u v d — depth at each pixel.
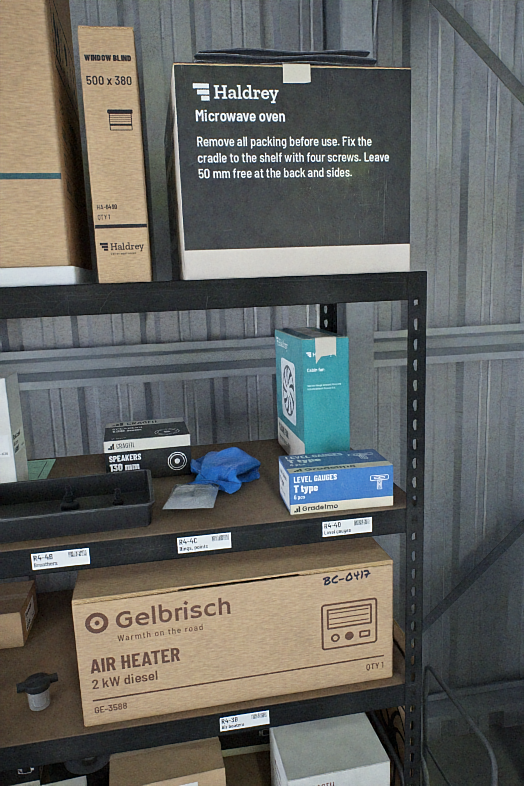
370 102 1.075
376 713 1.730
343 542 1.344
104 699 1.189
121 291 1.040
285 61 1.106
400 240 1.130
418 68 1.948
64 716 1.224
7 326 1.889
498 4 1.957
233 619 1.210
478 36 1.887
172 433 1.462
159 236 1.897
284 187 1.073
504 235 2.099
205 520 1.186
